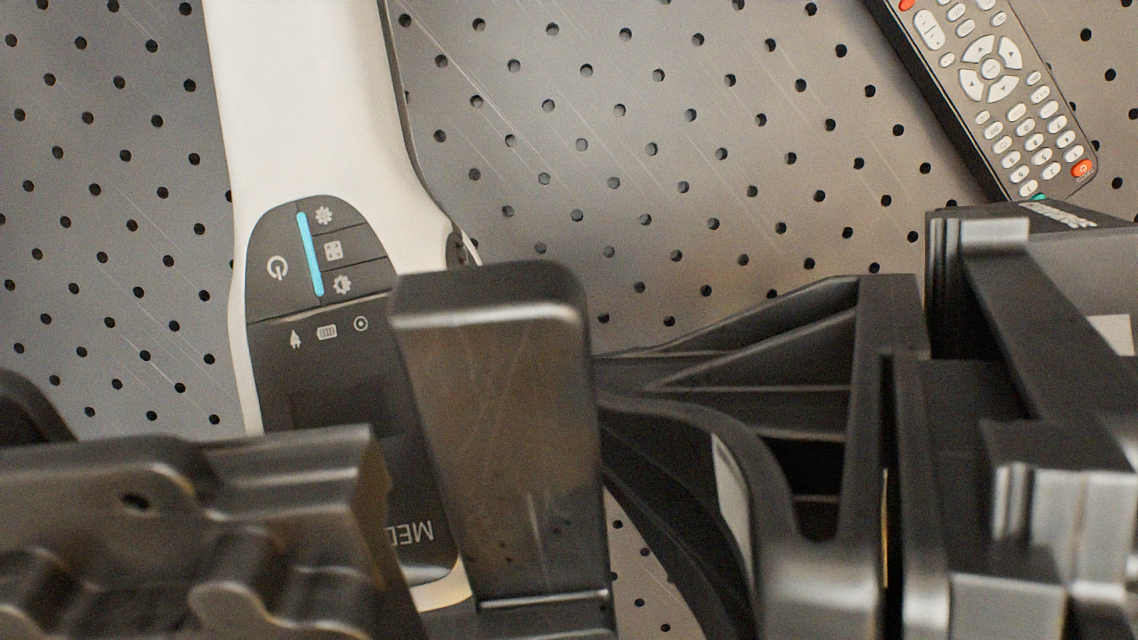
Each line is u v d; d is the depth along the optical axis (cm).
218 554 5.3
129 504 5.4
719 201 33.6
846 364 12.3
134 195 33.0
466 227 33.8
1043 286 9.3
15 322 34.6
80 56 31.3
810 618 5.6
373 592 6.0
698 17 31.4
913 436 7.0
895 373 8.6
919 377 8.3
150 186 32.9
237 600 5.2
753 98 32.4
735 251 34.3
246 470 5.9
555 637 9.0
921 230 34.2
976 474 6.1
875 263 35.1
